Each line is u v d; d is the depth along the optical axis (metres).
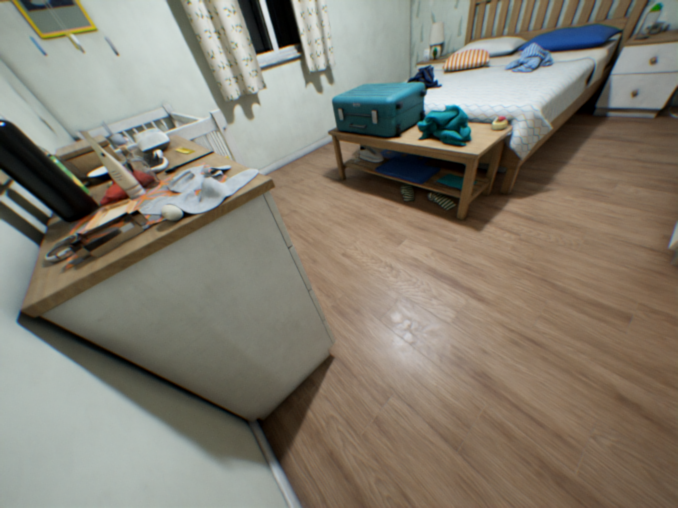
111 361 0.459
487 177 1.608
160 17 1.728
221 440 0.619
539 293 1.098
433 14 2.968
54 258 0.414
